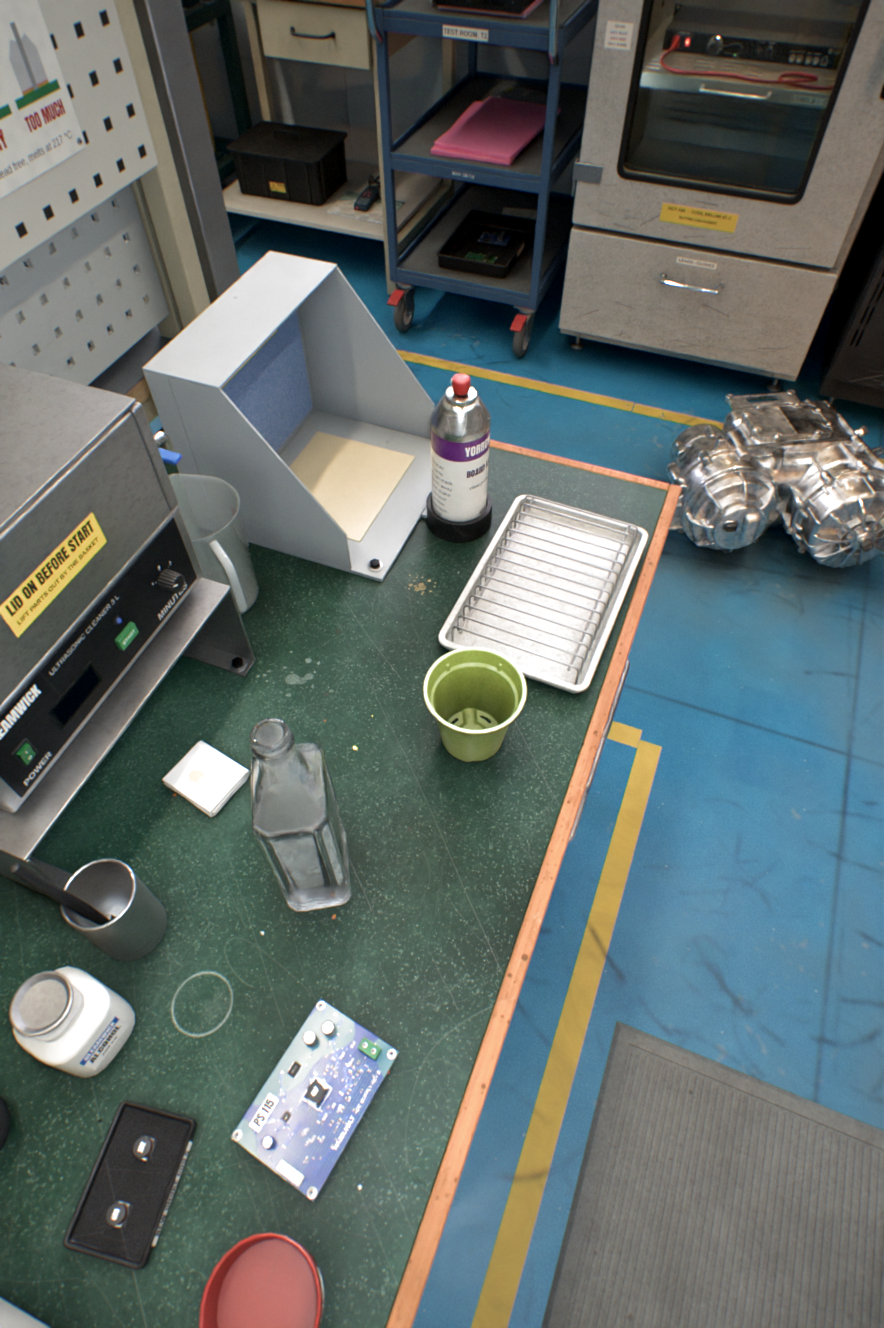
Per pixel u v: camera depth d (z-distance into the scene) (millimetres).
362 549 911
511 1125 1236
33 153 715
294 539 889
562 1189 1185
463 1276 1123
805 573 1947
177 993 623
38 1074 588
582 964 1383
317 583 888
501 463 1012
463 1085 582
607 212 2106
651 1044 1301
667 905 1446
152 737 766
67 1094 580
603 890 1463
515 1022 1327
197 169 941
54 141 732
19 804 578
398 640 837
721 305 2178
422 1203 539
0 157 686
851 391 2225
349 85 2832
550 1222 1161
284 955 640
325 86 2866
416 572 897
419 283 2467
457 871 682
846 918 1430
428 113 2370
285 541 898
